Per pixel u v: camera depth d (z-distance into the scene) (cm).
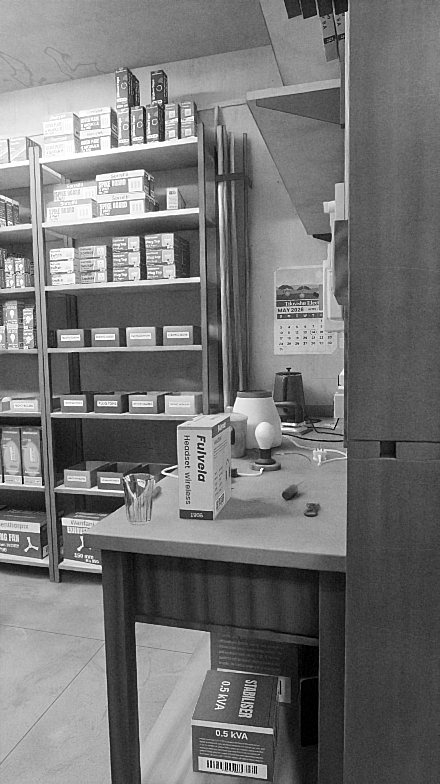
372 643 69.1
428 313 63.4
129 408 246.4
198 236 257.4
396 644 68.3
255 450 162.6
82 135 239.4
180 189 257.6
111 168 254.0
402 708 68.9
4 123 280.4
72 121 239.8
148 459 276.4
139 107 230.8
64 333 251.9
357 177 64.1
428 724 68.2
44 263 249.2
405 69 61.4
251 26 225.3
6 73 259.3
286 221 245.3
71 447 288.3
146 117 230.1
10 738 157.1
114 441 280.8
